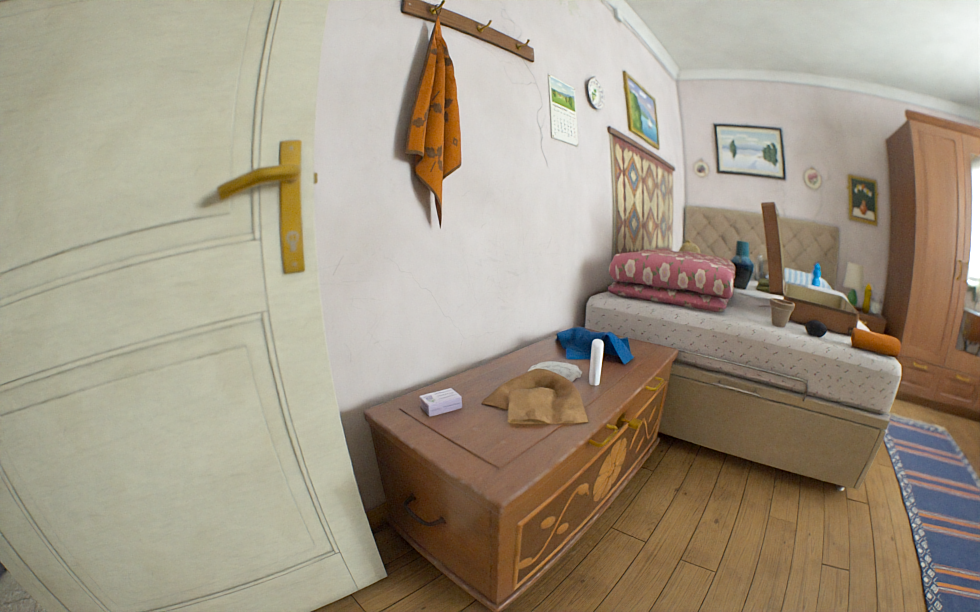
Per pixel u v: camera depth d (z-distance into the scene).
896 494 0.596
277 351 0.552
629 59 1.719
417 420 0.807
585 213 1.551
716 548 0.801
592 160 1.529
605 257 1.762
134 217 0.328
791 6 0.821
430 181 0.889
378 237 0.873
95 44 0.154
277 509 0.583
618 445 0.936
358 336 0.888
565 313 1.570
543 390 0.874
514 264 1.264
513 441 0.718
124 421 0.353
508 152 1.134
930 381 0.936
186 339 0.436
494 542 0.604
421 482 0.745
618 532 0.967
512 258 1.250
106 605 0.247
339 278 0.820
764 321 1.133
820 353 0.854
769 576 0.613
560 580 0.813
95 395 0.309
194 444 0.455
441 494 0.695
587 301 1.698
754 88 1.954
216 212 0.430
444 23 0.803
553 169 1.326
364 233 0.842
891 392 0.613
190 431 0.449
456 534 0.700
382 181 0.842
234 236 0.463
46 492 0.203
